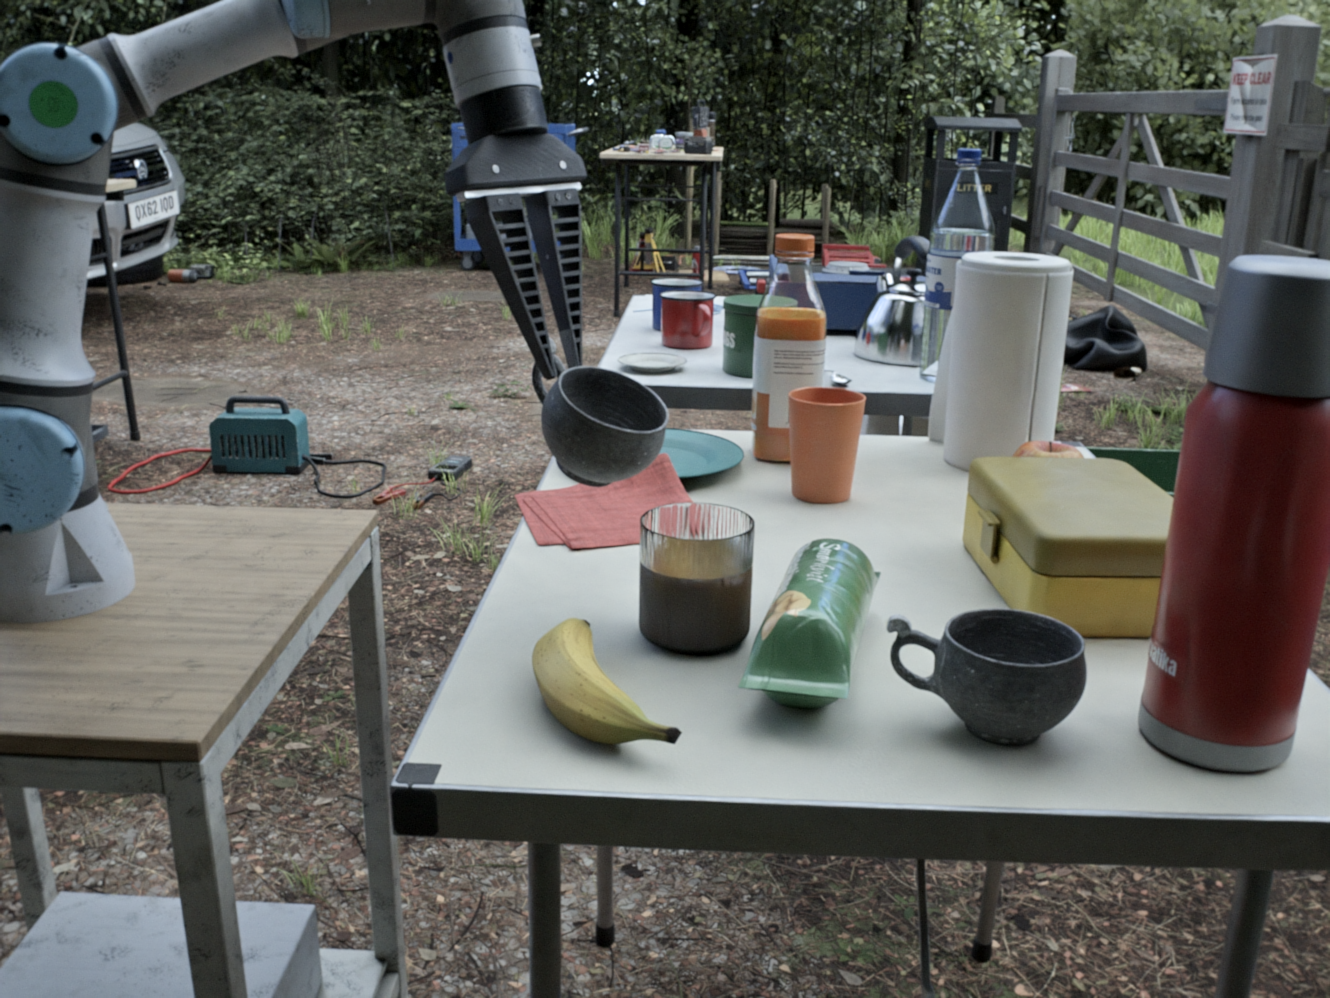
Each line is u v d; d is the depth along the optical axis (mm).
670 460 1198
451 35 847
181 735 781
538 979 779
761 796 677
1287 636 677
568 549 1042
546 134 885
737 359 1699
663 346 1909
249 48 897
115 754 779
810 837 677
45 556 938
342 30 831
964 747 732
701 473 1209
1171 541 709
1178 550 700
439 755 711
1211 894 1730
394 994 1338
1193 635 695
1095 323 5363
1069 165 7208
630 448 846
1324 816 663
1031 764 714
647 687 800
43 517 817
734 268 8187
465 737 732
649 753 719
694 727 750
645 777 693
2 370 792
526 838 686
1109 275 6330
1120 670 836
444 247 8425
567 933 1632
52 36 8767
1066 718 769
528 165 869
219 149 8154
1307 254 4054
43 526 821
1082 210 6922
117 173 5542
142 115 889
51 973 1164
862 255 7666
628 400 915
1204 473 674
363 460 3715
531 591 952
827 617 755
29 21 8649
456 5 839
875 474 1272
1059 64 7458
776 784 689
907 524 1122
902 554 1047
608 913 1593
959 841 673
